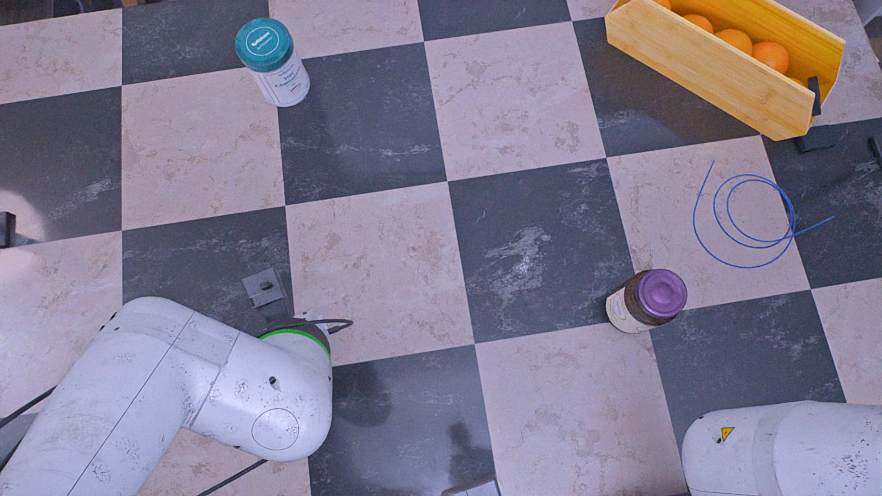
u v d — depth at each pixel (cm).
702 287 88.2
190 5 102.4
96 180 93.6
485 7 101.8
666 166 93.5
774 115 89.9
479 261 89.6
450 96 97.2
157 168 94.1
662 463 81.5
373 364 85.5
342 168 93.8
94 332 87.0
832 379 84.4
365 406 83.9
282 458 53.6
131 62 99.4
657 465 81.5
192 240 90.8
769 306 87.4
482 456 82.0
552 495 80.5
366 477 81.3
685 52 90.5
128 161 94.5
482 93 97.3
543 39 100.0
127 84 98.3
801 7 101.5
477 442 82.5
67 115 96.8
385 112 96.5
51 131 96.0
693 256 89.5
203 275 89.3
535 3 102.0
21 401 84.4
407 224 91.2
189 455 82.2
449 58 99.1
